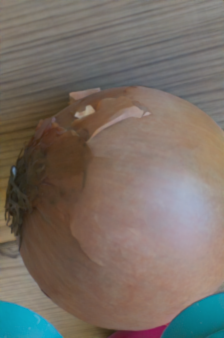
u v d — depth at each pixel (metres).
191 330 0.160
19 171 0.248
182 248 0.228
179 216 0.227
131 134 0.231
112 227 0.224
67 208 0.230
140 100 0.241
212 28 0.255
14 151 0.300
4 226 0.333
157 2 0.248
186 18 0.253
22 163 0.250
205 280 0.237
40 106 0.282
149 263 0.227
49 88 0.276
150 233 0.225
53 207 0.233
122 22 0.254
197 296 0.240
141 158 0.228
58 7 0.251
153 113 0.237
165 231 0.226
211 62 0.266
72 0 0.249
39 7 0.251
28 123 0.289
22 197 0.243
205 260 0.233
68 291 0.239
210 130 0.242
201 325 0.159
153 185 0.225
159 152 0.229
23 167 0.248
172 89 0.275
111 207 0.225
